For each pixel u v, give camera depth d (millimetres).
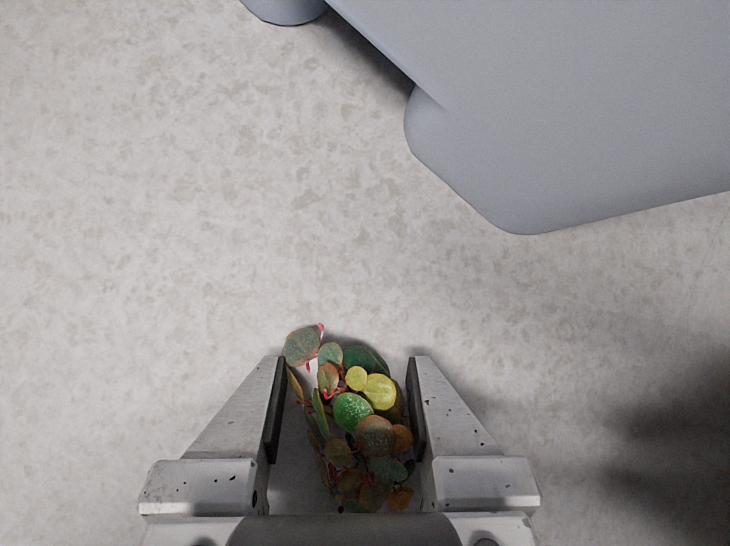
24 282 135
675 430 162
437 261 155
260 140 150
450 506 93
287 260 147
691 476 161
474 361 153
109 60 145
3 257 134
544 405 156
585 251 164
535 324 158
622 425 159
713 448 164
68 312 136
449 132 124
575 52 72
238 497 91
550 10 69
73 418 133
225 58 151
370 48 159
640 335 164
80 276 137
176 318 140
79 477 132
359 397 117
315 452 122
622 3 60
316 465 142
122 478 134
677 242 170
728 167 71
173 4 150
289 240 148
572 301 161
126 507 133
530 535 78
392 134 157
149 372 137
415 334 151
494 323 156
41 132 140
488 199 142
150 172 143
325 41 157
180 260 142
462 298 155
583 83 76
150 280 140
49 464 131
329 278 149
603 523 155
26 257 135
